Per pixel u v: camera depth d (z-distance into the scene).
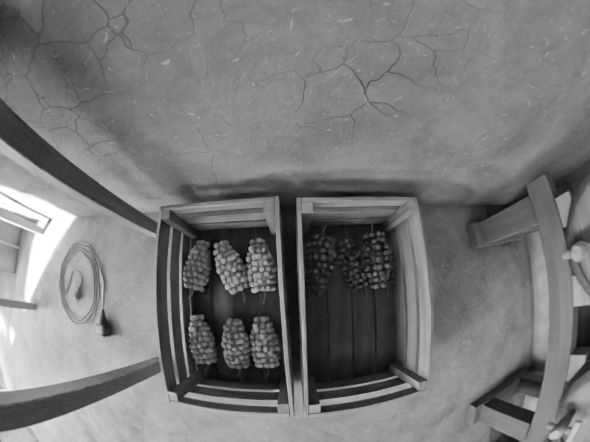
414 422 0.408
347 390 0.404
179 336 0.446
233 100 0.278
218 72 0.225
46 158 0.175
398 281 0.557
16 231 0.564
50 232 0.626
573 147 0.217
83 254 0.601
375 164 0.458
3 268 0.403
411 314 0.462
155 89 0.226
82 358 0.438
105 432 0.305
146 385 0.449
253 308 0.557
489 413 0.297
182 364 0.415
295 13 0.153
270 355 0.452
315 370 0.494
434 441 0.354
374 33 0.171
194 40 0.170
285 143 0.389
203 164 0.434
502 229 0.489
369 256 0.507
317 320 0.547
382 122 0.327
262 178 0.510
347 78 0.245
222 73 0.228
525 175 0.428
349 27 0.167
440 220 0.668
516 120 0.237
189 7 0.125
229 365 0.456
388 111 0.300
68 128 0.224
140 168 0.411
